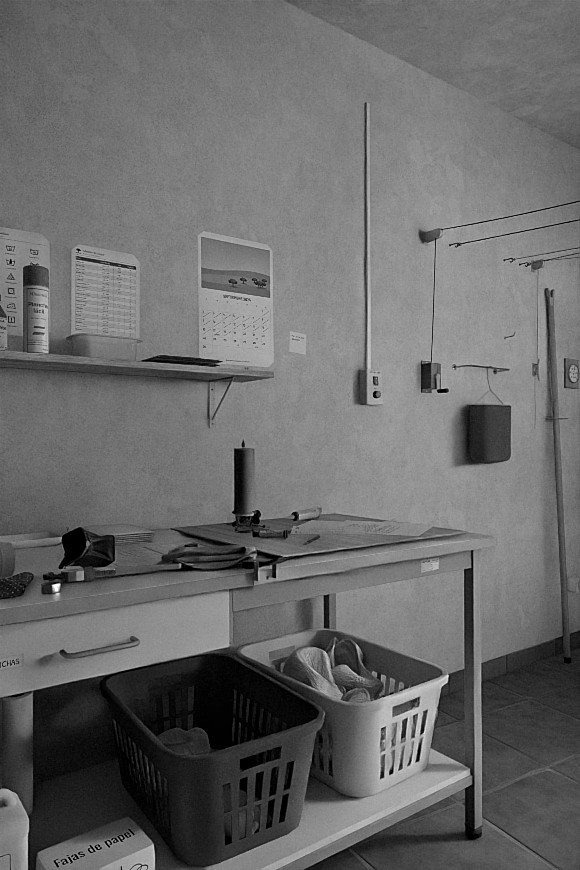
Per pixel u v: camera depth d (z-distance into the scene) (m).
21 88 1.766
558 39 2.528
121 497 1.932
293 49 2.325
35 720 1.782
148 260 1.987
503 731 2.448
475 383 2.940
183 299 2.058
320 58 2.400
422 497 2.725
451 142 2.846
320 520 2.068
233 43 2.174
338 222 2.450
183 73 2.061
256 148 2.228
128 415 1.946
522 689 2.864
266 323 2.248
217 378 2.044
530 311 3.201
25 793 1.557
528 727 2.482
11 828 1.128
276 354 2.275
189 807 1.347
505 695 2.797
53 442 1.814
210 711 1.928
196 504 2.083
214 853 1.374
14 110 1.755
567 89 2.886
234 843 1.398
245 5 2.203
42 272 1.663
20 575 1.190
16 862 1.133
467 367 2.906
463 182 2.894
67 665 1.102
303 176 2.350
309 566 1.393
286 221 2.303
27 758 1.563
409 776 1.731
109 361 1.708
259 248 2.232
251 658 2.044
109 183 1.914
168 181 2.028
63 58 1.835
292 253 2.319
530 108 3.049
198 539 1.754
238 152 2.184
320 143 2.399
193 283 2.080
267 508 2.249
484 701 2.733
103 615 1.140
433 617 2.763
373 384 2.495
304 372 2.350
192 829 1.356
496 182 3.040
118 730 1.660
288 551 1.477
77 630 1.113
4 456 1.736
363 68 2.531
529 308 3.196
